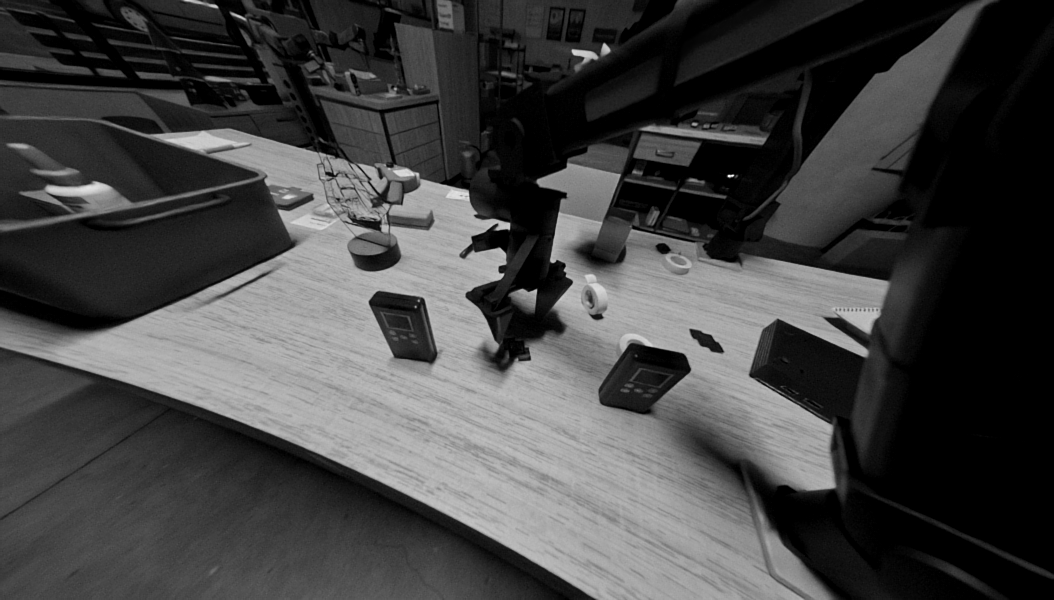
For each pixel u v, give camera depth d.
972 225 0.119
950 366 0.140
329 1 3.913
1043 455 0.141
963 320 0.131
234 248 0.439
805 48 0.121
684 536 0.259
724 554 0.255
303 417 0.302
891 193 2.333
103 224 0.316
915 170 0.146
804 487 0.303
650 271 0.574
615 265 0.579
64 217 0.312
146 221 0.327
